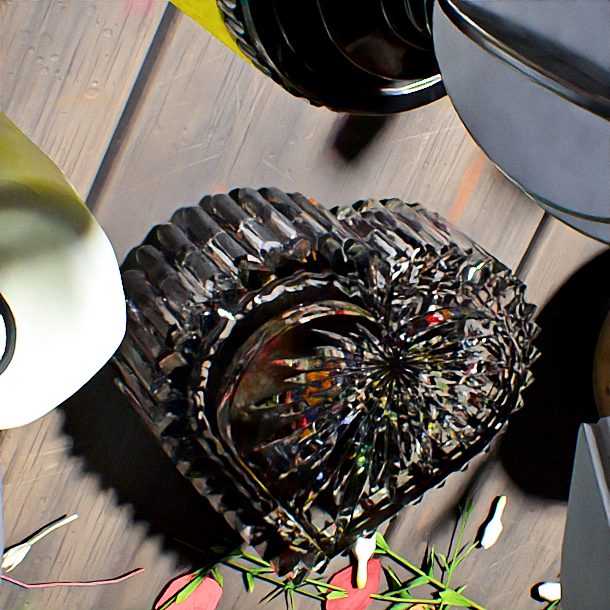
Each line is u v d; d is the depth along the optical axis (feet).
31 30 1.193
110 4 1.215
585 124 0.581
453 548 1.685
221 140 1.315
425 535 1.655
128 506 1.444
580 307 1.614
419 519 1.639
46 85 1.219
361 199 1.416
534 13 0.605
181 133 1.293
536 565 1.765
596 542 0.310
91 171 1.272
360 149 1.391
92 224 0.868
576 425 1.692
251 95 1.312
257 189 1.354
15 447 1.355
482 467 1.650
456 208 1.475
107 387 1.374
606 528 0.302
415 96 0.782
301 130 1.352
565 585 0.342
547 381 1.639
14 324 0.839
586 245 1.578
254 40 0.732
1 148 0.867
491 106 0.626
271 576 1.570
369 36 0.728
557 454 1.698
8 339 0.831
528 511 1.717
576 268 1.586
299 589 1.591
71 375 0.896
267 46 0.728
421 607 1.692
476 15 0.624
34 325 0.888
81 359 0.895
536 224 1.534
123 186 1.289
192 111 1.289
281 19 0.727
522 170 0.610
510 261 1.539
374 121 1.385
